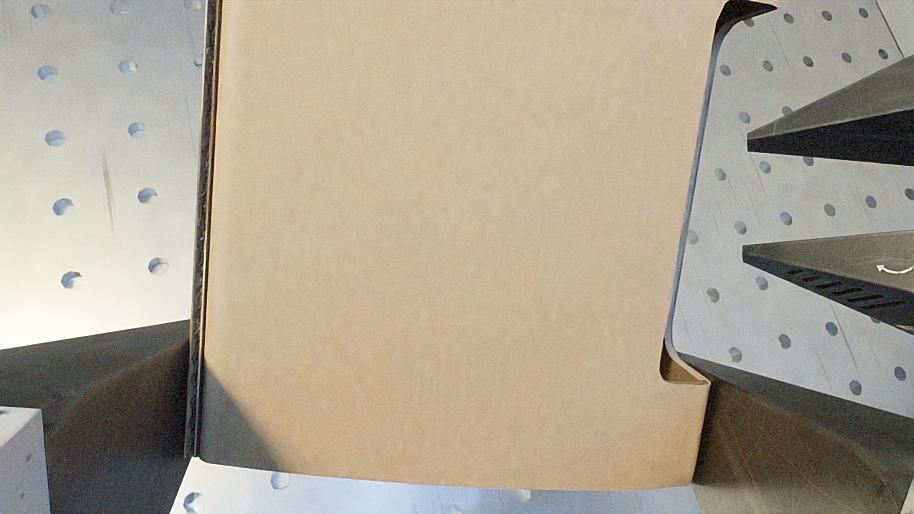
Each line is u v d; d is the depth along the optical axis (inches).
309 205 3.42
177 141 18.31
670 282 3.69
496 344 3.59
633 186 3.55
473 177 3.42
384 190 3.41
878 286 6.02
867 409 3.36
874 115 6.60
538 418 3.70
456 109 3.36
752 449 3.44
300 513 16.17
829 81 25.68
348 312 3.51
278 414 3.60
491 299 3.54
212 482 15.89
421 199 3.42
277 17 3.27
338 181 3.40
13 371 2.63
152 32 19.14
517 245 3.51
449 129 3.37
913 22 26.63
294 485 16.33
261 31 3.29
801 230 22.99
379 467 3.66
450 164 3.40
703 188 22.47
